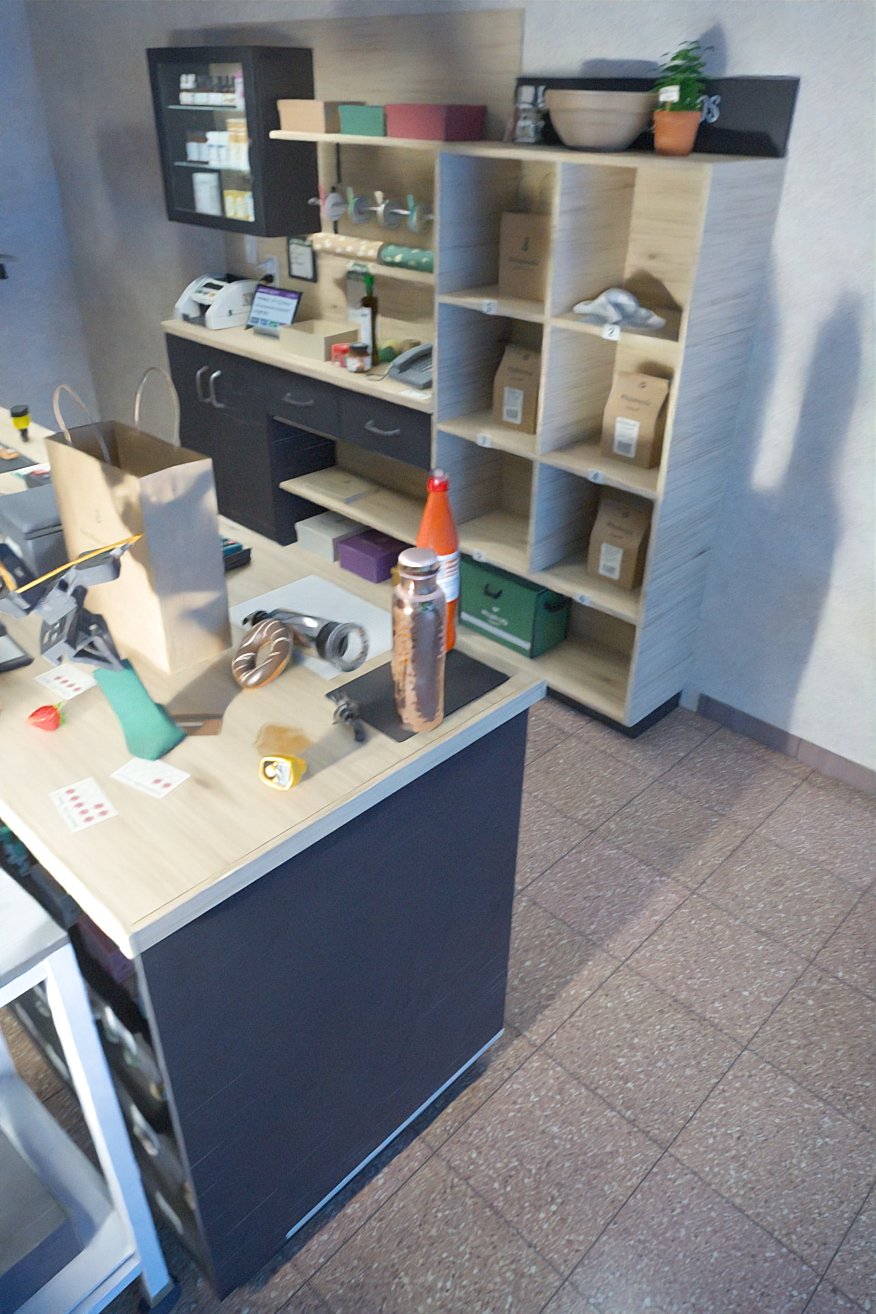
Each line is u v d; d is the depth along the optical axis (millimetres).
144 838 1104
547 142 2577
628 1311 1520
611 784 2679
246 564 1741
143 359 4647
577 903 2284
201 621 1421
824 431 2366
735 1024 1993
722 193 2039
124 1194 1293
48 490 1678
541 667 3031
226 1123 1268
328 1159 1528
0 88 4266
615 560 2715
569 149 2304
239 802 1162
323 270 3445
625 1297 1538
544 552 2821
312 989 1297
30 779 1194
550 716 2966
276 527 3729
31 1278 1314
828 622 2557
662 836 2495
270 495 3660
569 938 2189
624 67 2378
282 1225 1499
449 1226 1630
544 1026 1982
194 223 3471
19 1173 1382
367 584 3520
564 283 2401
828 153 2120
